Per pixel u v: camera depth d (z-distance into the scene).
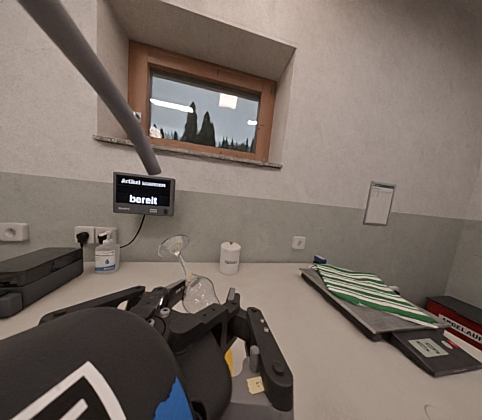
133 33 0.692
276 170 0.743
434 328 0.381
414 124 0.875
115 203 0.534
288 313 0.426
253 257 0.780
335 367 0.293
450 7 0.820
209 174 0.682
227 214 0.722
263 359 0.056
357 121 0.797
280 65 0.781
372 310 0.412
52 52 0.523
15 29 0.498
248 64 0.793
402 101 0.838
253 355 0.059
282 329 0.370
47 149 0.555
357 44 0.742
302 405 0.232
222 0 0.604
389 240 0.954
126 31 0.687
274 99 0.892
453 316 0.921
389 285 1.007
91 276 0.511
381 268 0.972
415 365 0.312
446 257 1.087
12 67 0.508
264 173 0.733
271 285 0.563
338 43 0.722
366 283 0.547
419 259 1.032
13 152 0.537
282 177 0.754
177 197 0.667
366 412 0.231
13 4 0.489
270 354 0.059
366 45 0.752
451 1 0.815
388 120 0.835
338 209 0.846
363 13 0.727
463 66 0.891
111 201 0.618
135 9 0.600
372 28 0.746
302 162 0.765
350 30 0.725
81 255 0.622
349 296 0.458
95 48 0.545
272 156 0.867
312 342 0.342
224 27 0.633
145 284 0.495
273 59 0.752
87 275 0.514
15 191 0.552
